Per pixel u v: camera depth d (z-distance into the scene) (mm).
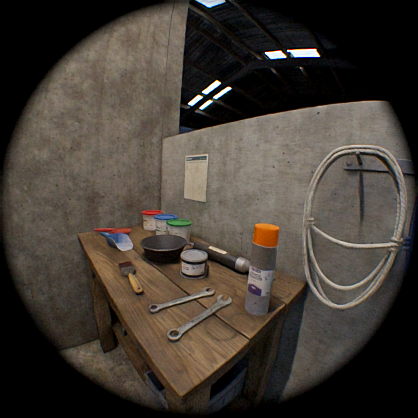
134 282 571
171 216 1155
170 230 961
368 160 495
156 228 1094
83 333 1135
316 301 635
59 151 930
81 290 1109
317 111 595
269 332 643
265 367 658
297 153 662
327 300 553
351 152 474
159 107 1299
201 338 392
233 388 687
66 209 1000
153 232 1156
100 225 1150
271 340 637
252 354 703
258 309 470
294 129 661
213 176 988
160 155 1369
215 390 732
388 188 465
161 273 671
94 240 941
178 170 1224
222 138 924
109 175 1144
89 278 1139
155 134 1315
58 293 1011
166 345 366
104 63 991
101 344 1101
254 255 464
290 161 684
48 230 946
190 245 970
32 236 889
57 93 859
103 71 999
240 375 703
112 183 1164
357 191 530
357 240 536
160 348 356
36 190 879
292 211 691
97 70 974
